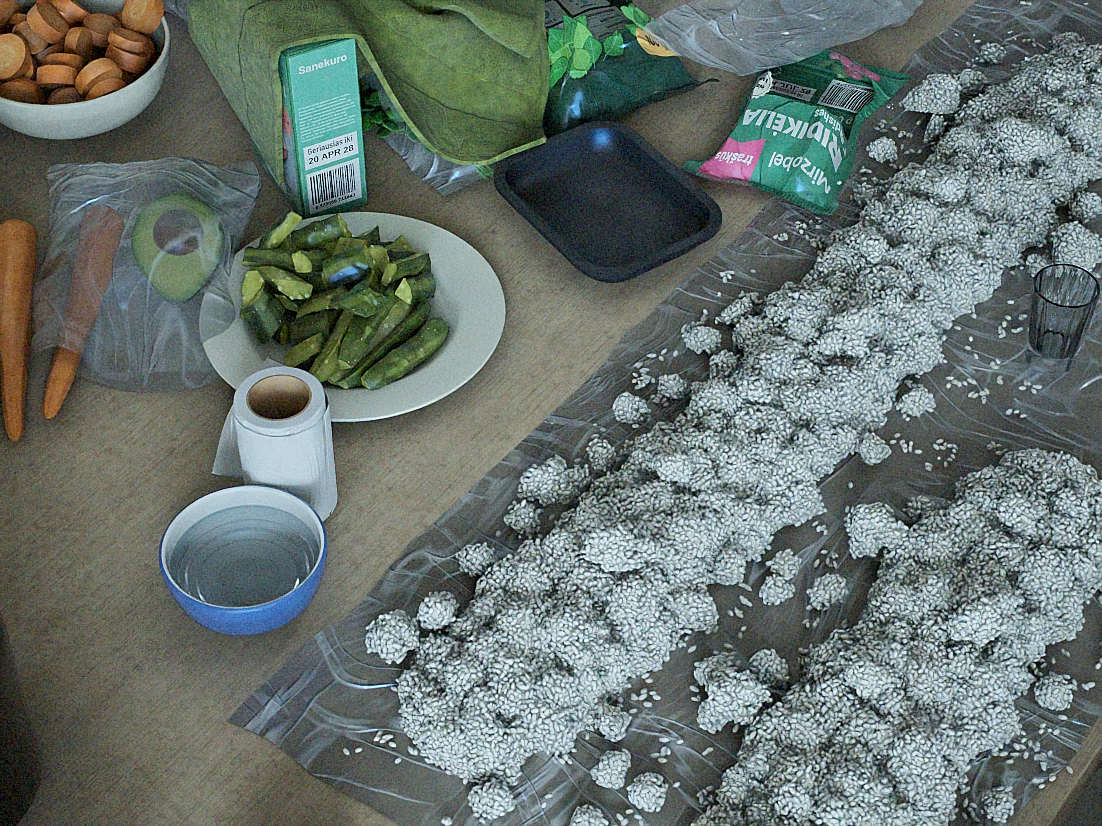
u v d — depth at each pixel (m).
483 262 1.599
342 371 1.516
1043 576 1.370
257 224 1.655
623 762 1.294
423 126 1.650
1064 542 1.397
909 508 1.443
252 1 1.576
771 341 1.520
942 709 1.313
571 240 1.636
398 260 1.558
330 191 1.643
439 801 1.289
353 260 1.556
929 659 1.324
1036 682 1.351
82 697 1.343
